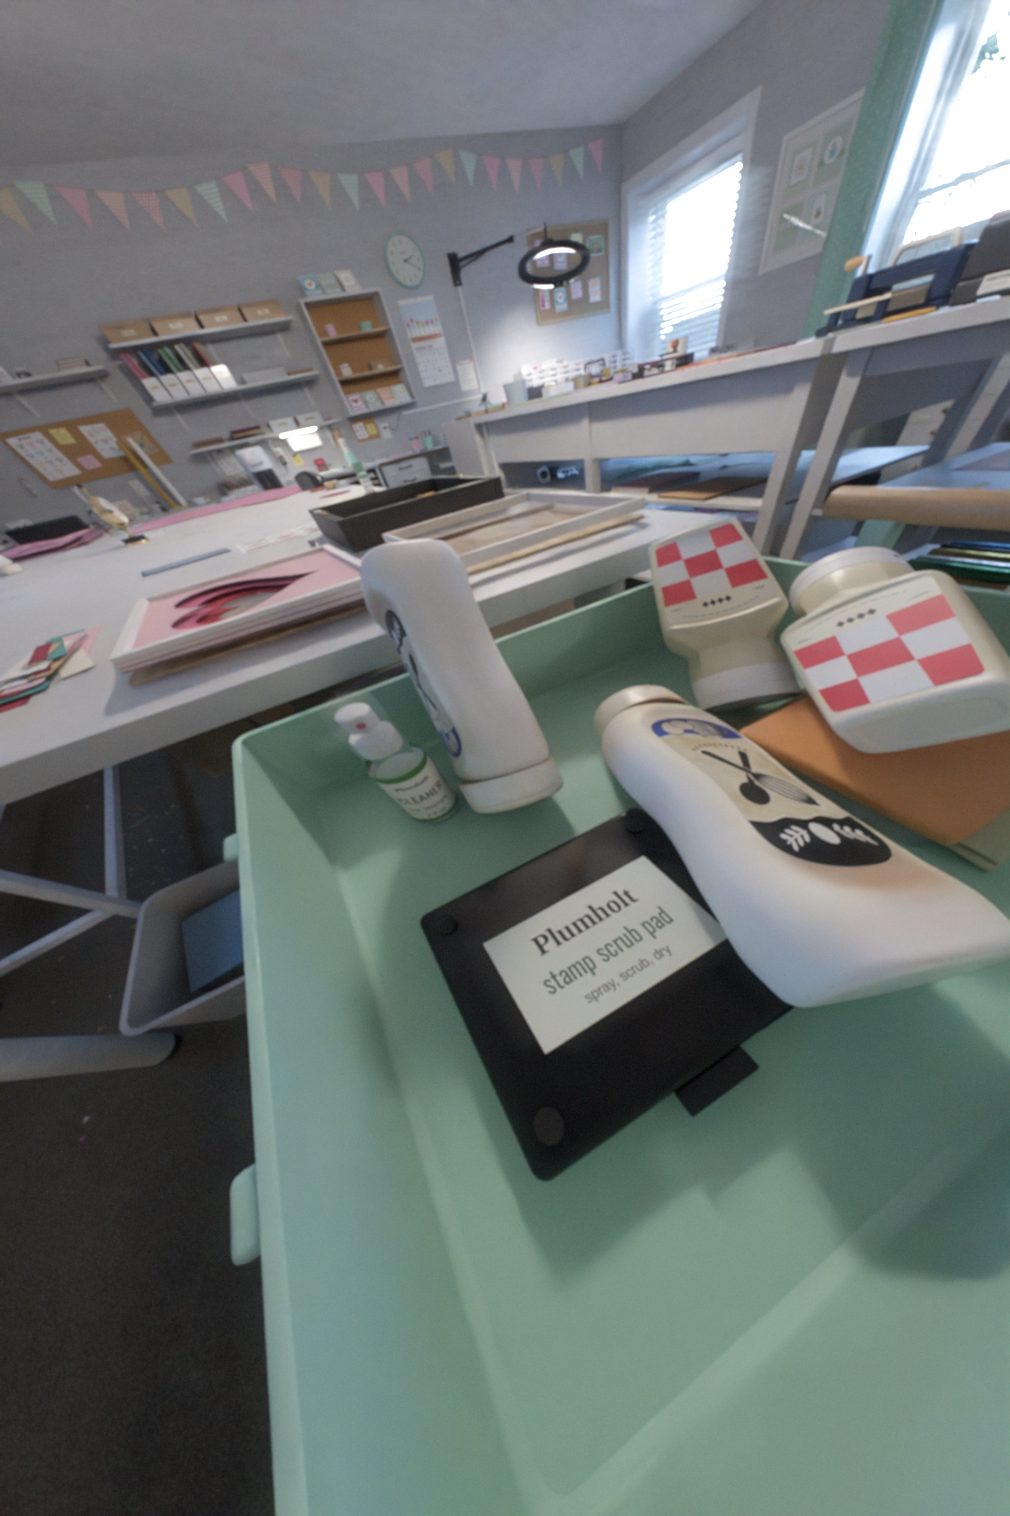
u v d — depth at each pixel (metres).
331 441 3.176
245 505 1.451
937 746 0.192
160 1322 0.505
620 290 3.333
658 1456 0.093
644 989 0.152
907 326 0.767
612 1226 0.121
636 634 0.342
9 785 0.243
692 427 1.240
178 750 1.247
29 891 0.760
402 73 1.941
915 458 2.165
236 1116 0.652
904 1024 0.144
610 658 0.349
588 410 1.500
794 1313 0.105
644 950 0.162
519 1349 0.108
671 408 1.256
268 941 0.143
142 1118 0.673
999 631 0.224
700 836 0.156
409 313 2.880
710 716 0.227
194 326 2.383
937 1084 0.131
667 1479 0.089
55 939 0.848
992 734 0.192
